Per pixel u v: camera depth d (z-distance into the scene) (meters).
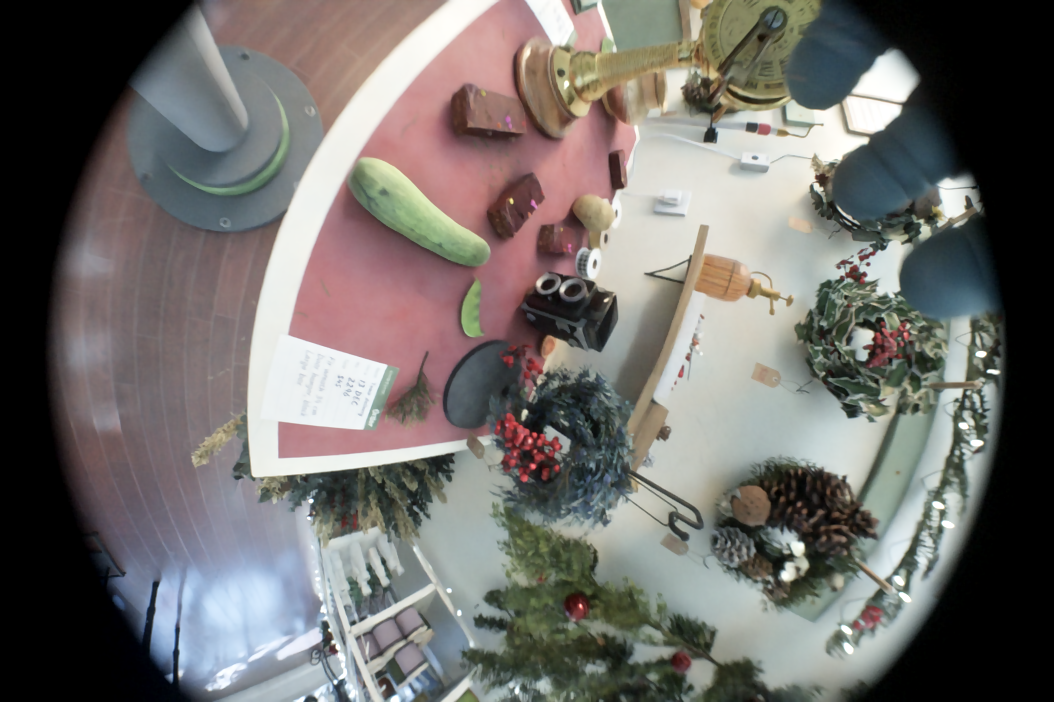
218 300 0.343
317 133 0.356
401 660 0.305
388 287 0.200
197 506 0.316
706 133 0.373
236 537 0.439
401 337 0.232
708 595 0.239
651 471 0.378
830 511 0.126
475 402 0.353
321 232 0.133
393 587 0.870
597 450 0.214
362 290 0.181
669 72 0.443
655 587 0.302
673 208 0.420
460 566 0.613
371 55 0.331
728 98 0.120
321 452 0.190
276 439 0.147
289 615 0.643
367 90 0.100
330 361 0.177
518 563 0.297
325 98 0.330
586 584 0.295
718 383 0.337
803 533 0.139
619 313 0.479
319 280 0.147
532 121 0.227
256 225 0.349
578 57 0.147
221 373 0.391
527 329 0.411
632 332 0.455
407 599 0.473
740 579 0.197
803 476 0.182
